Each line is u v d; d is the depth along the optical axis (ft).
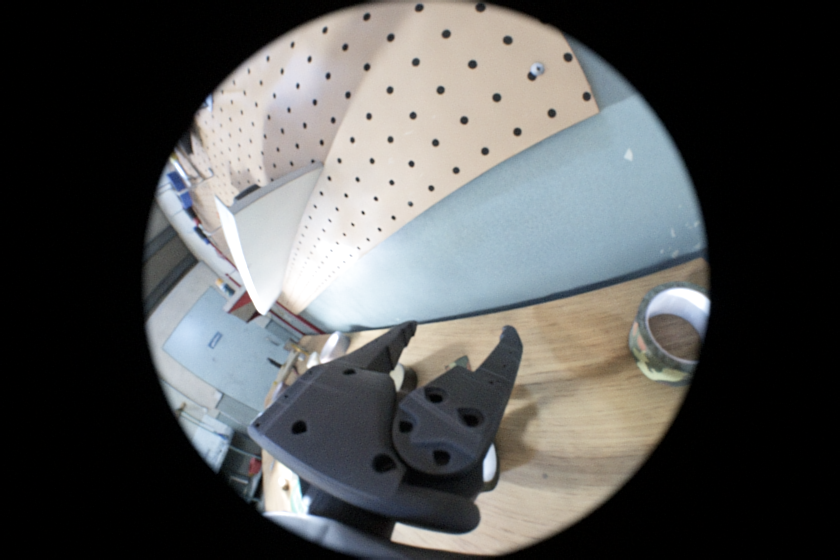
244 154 0.436
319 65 0.216
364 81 0.249
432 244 0.660
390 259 0.795
